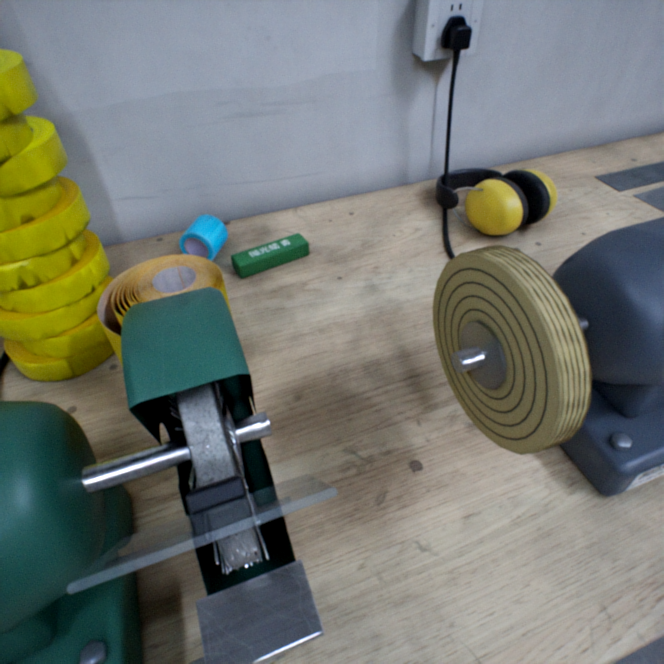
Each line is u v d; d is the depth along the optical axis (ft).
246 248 2.345
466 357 1.096
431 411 1.617
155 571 1.259
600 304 1.133
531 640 1.131
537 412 0.995
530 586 1.217
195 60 2.008
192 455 0.733
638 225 1.194
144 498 1.408
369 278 2.153
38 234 1.429
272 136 2.338
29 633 0.935
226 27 1.971
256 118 2.254
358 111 2.413
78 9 1.766
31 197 1.399
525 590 1.210
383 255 2.281
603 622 1.156
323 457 1.497
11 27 1.731
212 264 1.611
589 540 1.297
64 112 1.961
